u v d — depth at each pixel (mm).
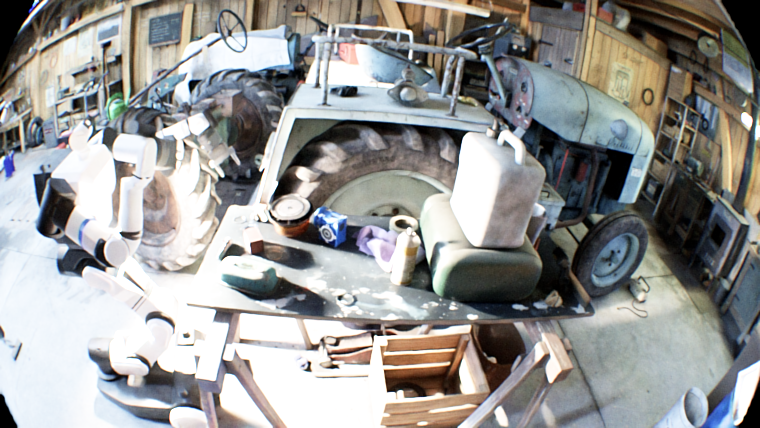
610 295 2439
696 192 2924
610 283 2333
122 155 705
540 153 2311
